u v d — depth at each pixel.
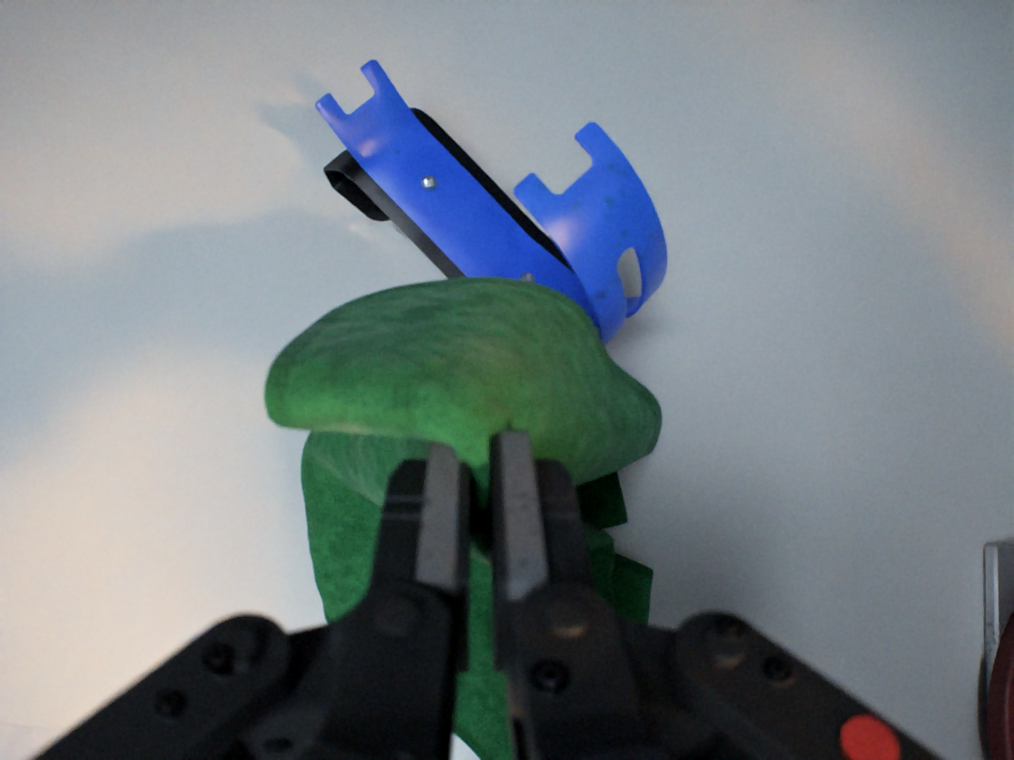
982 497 0.245
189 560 0.254
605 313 0.181
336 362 0.104
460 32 0.327
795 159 0.297
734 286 0.278
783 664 0.058
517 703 0.069
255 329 0.282
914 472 0.251
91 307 0.291
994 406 0.257
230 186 0.305
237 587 0.250
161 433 0.270
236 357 0.279
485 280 0.150
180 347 0.282
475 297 0.140
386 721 0.052
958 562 0.238
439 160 0.258
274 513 0.259
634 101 0.309
